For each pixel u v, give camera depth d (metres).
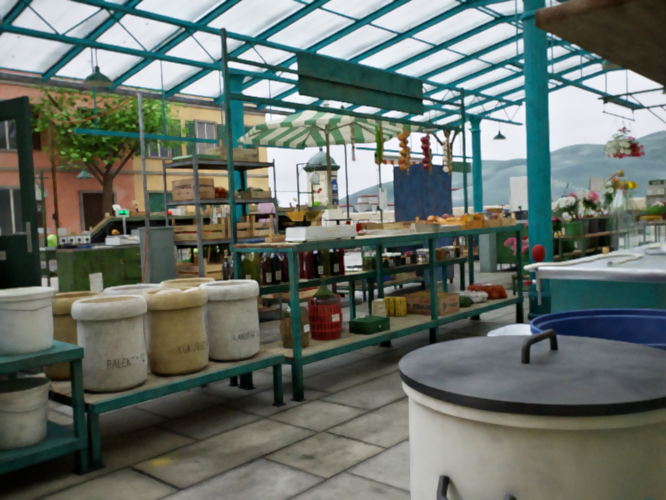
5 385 2.692
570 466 0.860
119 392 2.901
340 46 10.337
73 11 7.757
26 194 4.508
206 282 3.728
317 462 2.725
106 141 22.139
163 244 6.028
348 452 2.826
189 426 3.292
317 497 2.382
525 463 0.878
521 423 0.867
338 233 3.939
